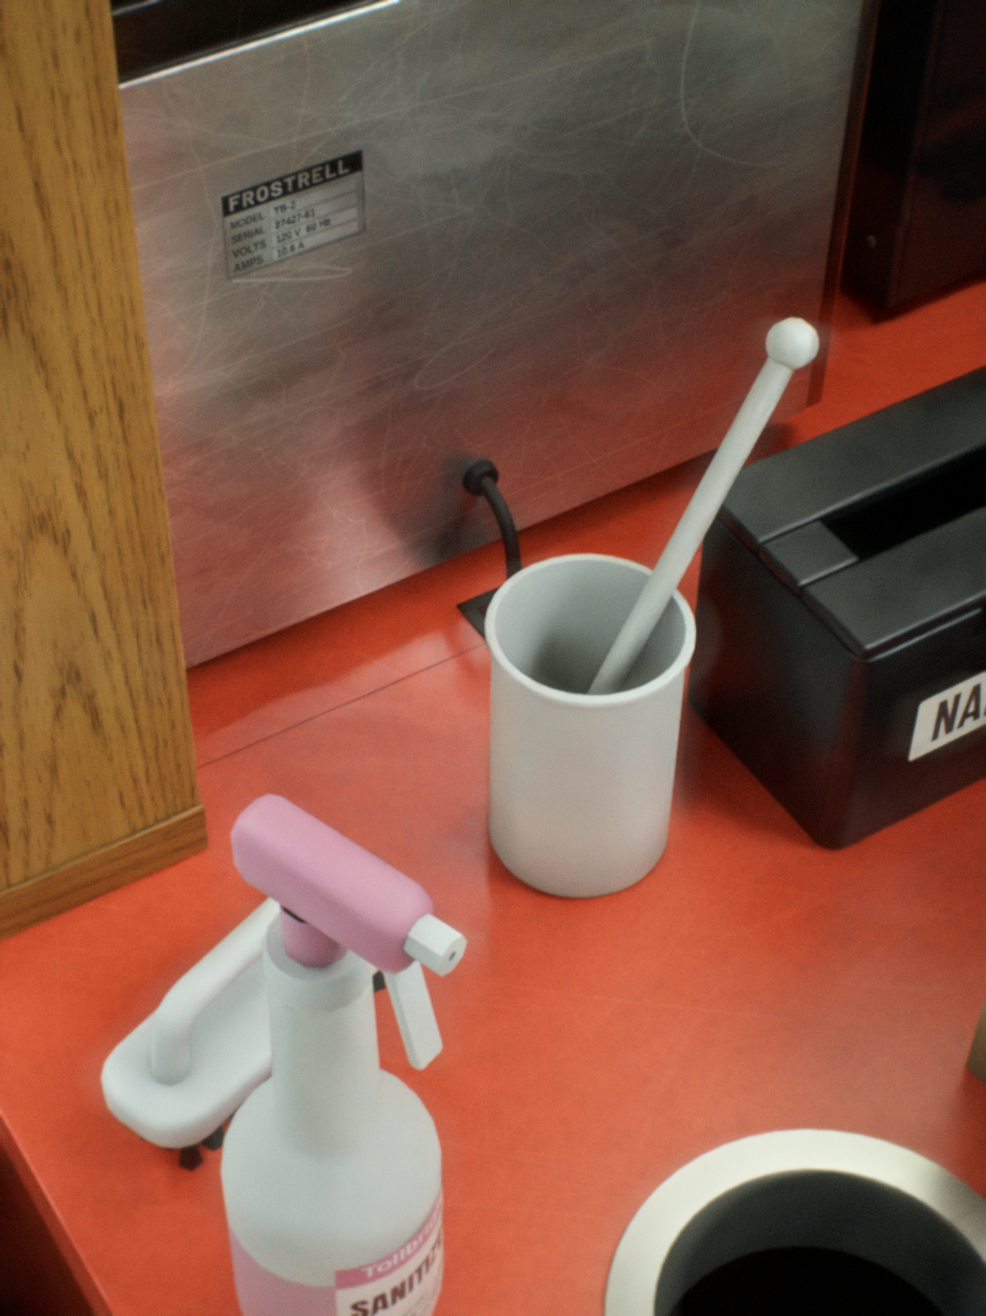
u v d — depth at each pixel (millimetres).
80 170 863
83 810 1086
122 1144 1035
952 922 1123
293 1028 834
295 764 1185
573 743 1049
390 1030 1077
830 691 1081
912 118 1327
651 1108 1051
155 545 1004
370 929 770
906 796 1147
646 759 1069
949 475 1216
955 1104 1054
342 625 1252
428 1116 926
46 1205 1027
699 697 1196
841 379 1395
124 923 1117
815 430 1364
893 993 1095
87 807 1086
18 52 818
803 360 1002
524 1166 1030
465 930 1116
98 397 935
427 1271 942
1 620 983
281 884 791
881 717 1086
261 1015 1033
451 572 1280
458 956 775
